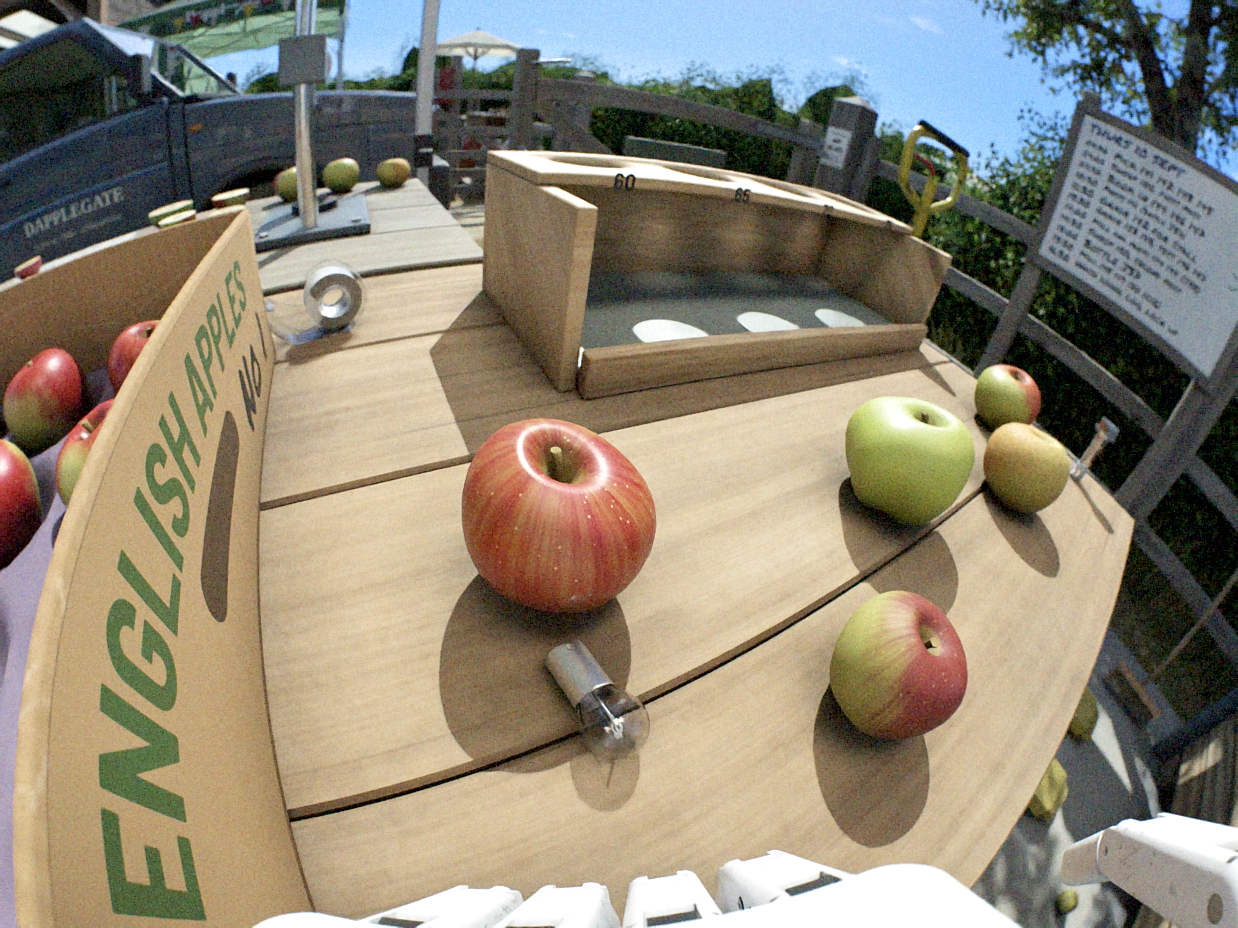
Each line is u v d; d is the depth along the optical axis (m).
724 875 0.074
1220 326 0.648
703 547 0.219
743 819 0.128
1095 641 0.187
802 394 0.343
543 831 0.120
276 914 0.064
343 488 0.216
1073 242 1.094
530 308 0.310
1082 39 0.990
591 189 0.381
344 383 0.278
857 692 0.138
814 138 1.922
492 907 0.064
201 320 0.141
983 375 0.359
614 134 5.371
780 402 0.328
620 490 0.155
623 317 0.368
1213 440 1.050
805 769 0.142
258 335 0.239
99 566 0.059
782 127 1.830
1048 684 0.167
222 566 0.128
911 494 0.216
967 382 0.438
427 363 0.306
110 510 0.067
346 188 0.717
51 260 1.093
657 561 0.210
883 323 0.482
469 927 0.052
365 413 0.259
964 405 0.390
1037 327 1.492
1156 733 0.824
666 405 0.304
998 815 0.120
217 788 0.073
